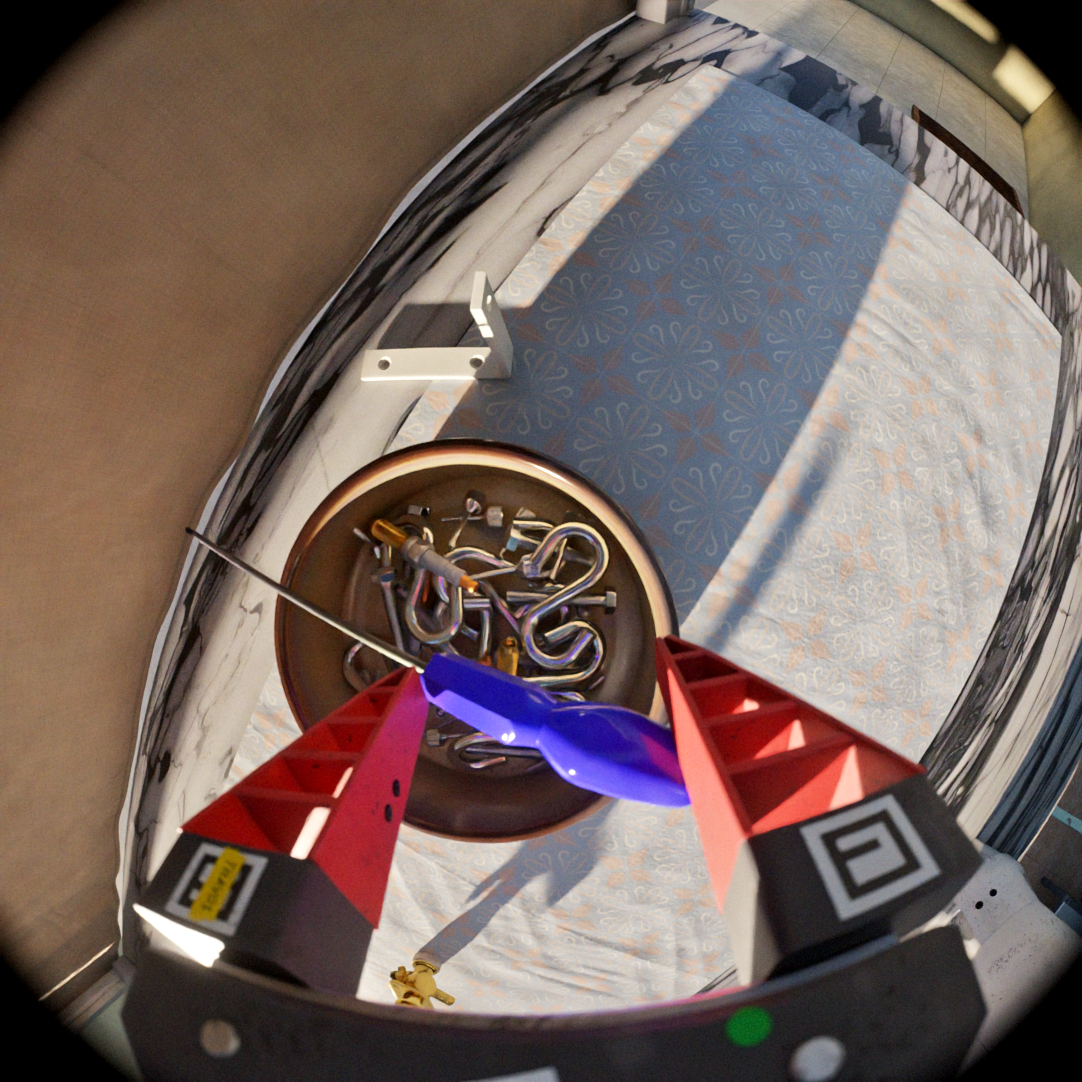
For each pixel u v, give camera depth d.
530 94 0.278
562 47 0.262
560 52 0.266
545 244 0.275
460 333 0.281
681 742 0.104
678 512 0.268
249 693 0.295
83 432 0.160
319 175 0.201
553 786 0.232
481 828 0.205
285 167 0.176
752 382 0.264
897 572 0.254
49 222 0.083
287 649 0.212
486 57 0.220
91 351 0.142
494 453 0.200
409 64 0.183
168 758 0.305
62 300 0.112
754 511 0.264
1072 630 0.231
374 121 0.205
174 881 0.052
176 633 0.302
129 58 0.057
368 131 0.208
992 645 0.244
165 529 0.265
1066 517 0.234
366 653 0.272
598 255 0.272
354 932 0.064
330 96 0.163
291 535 0.291
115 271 0.132
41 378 0.119
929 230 0.246
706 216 0.265
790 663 0.261
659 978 0.265
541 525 0.244
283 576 0.209
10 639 0.148
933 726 0.249
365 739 0.110
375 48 0.155
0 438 0.110
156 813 0.309
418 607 0.242
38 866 0.181
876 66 0.949
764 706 0.089
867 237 0.253
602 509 0.196
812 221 0.258
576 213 0.273
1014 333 0.238
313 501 0.289
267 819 0.082
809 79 0.253
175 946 0.317
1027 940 0.116
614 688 0.259
